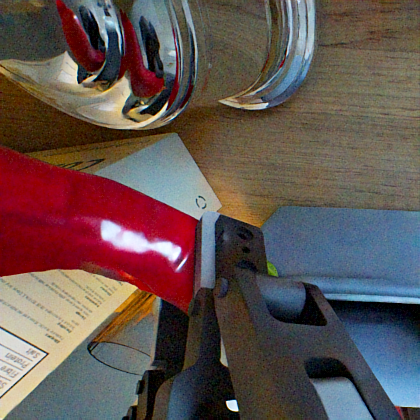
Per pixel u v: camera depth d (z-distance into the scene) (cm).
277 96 19.4
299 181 25.3
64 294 15.3
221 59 12.1
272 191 26.1
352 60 19.2
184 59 10.0
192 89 11.0
